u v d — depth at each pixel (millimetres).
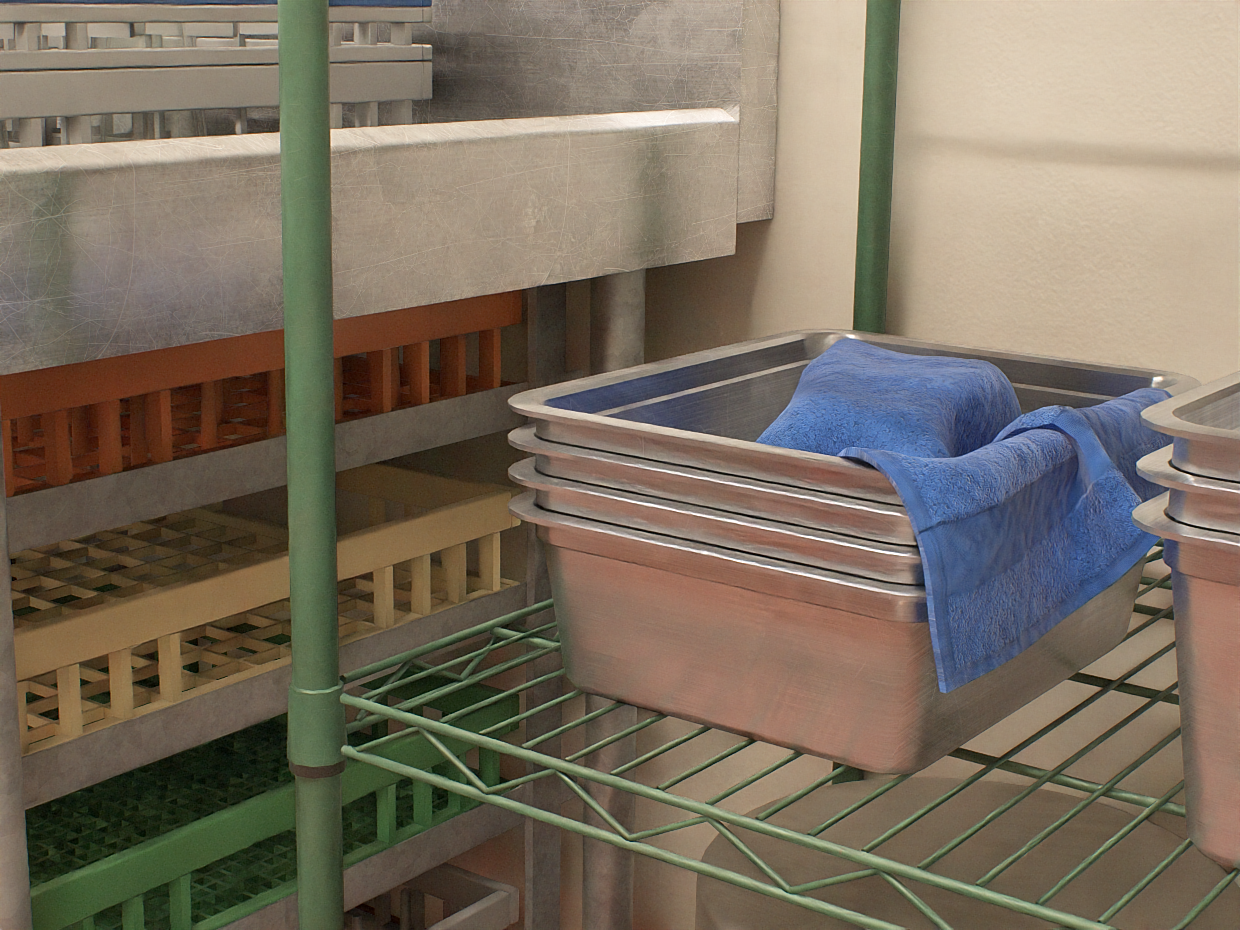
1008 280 1399
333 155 1116
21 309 958
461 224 1214
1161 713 1385
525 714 985
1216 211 1298
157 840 1270
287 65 938
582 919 1594
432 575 1574
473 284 1232
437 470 1772
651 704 980
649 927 1715
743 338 1546
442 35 1606
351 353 1340
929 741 903
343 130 1141
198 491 1229
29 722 1259
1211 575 775
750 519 900
